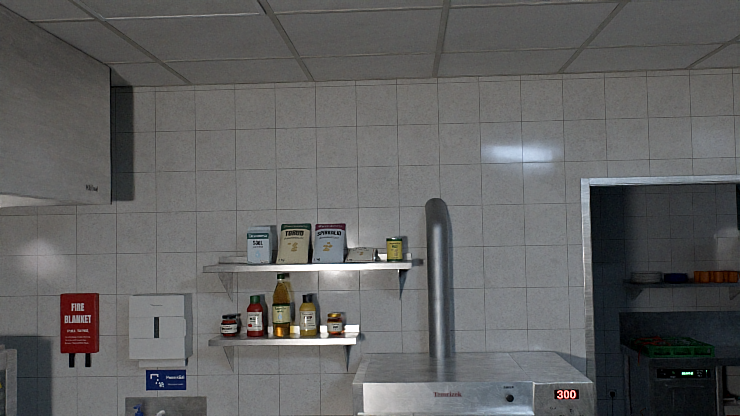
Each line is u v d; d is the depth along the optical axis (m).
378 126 3.532
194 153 3.573
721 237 6.358
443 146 3.512
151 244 3.566
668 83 3.469
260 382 3.512
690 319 6.324
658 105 3.467
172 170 3.575
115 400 3.544
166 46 2.884
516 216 3.481
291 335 3.409
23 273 3.593
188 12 2.439
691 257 6.364
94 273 3.575
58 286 3.581
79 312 3.527
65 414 3.554
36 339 3.576
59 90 2.718
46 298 3.582
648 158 3.460
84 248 3.582
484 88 3.513
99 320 3.564
